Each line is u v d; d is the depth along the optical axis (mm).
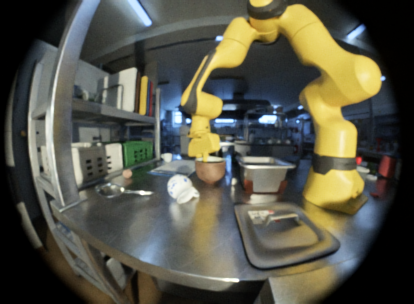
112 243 131
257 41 349
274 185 305
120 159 546
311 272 57
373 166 312
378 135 1750
